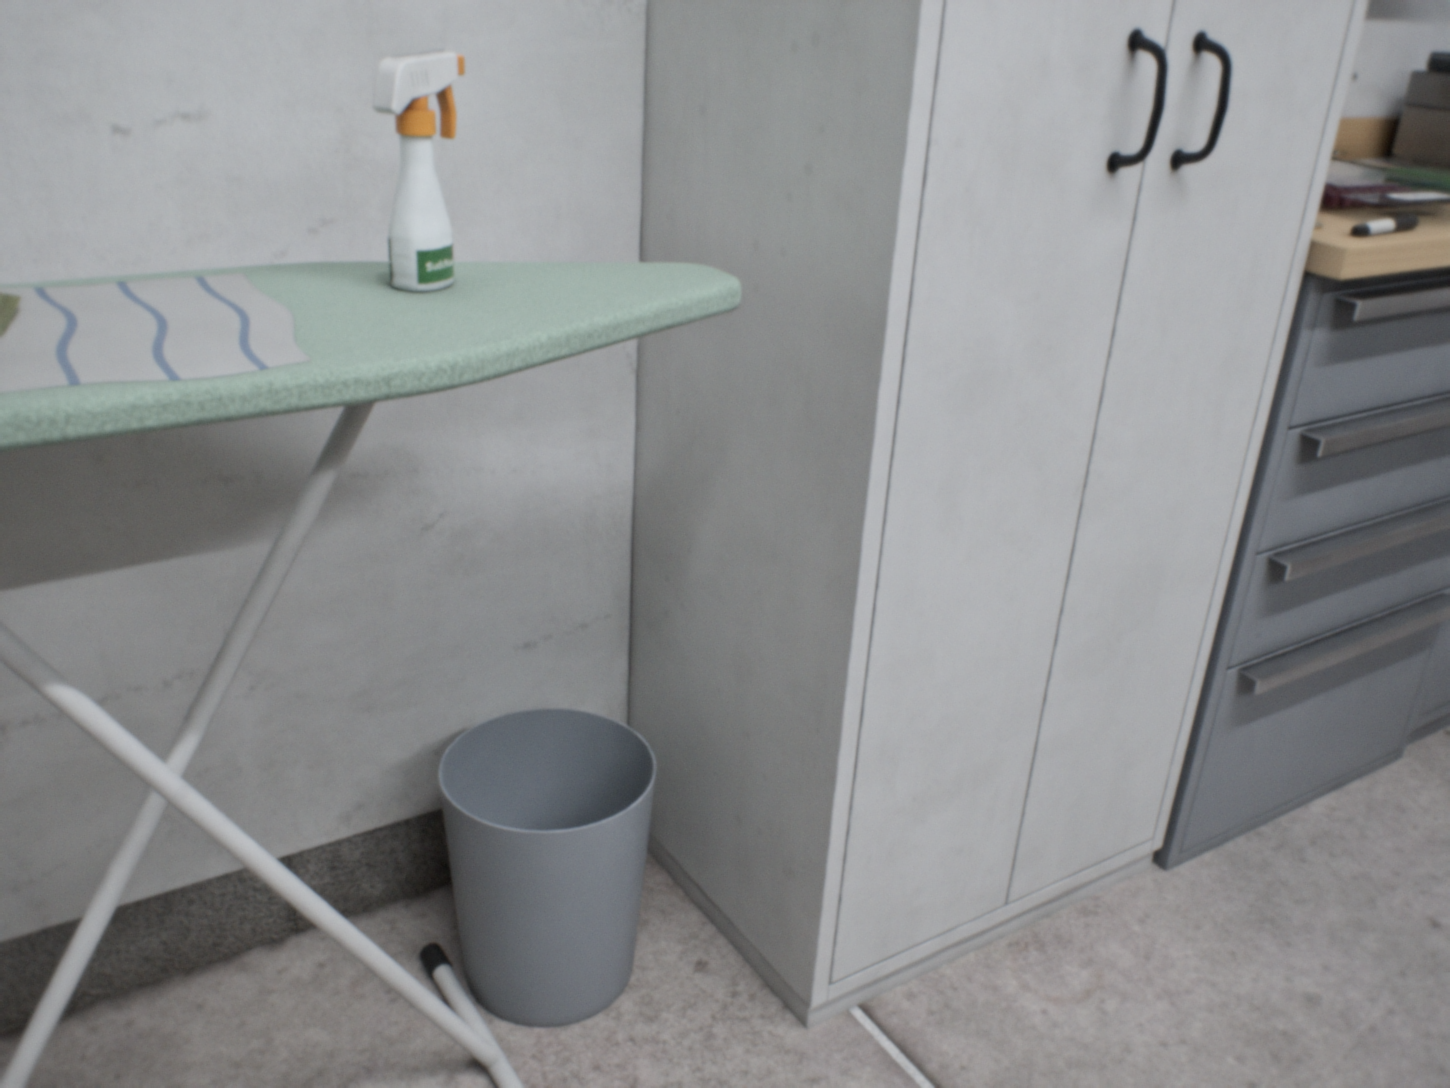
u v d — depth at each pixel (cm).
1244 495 157.9
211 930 154.8
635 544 165.3
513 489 153.5
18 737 132.4
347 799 157.6
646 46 140.8
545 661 166.1
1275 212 139.5
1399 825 196.1
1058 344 128.6
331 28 122.5
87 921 115.5
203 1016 148.8
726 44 127.6
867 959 152.1
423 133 104.3
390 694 155.2
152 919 149.8
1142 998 159.8
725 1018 153.1
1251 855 187.4
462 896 146.0
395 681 154.8
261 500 136.9
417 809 164.0
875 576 127.1
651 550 161.8
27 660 97.3
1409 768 210.8
